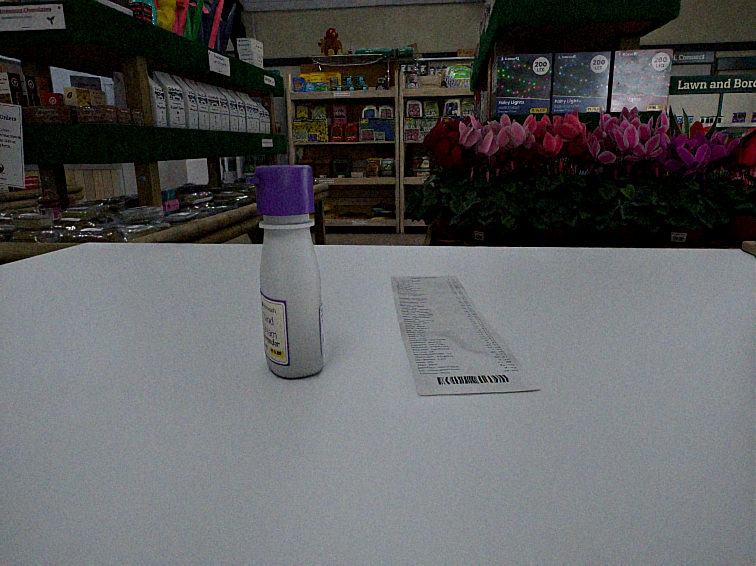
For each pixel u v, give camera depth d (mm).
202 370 308
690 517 181
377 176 5936
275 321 285
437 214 1656
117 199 3110
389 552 168
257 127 3564
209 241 2290
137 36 2143
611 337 349
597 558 164
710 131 1509
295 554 167
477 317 392
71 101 2042
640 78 1721
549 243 1580
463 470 209
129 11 2148
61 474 211
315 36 8329
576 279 499
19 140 2001
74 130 1976
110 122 1998
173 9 2465
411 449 224
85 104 2081
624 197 1475
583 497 192
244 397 274
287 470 211
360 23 8209
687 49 7760
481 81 3347
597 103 1763
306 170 278
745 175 1483
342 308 421
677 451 220
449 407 260
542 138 1530
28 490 201
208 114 2826
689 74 7839
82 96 2065
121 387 287
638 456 217
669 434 233
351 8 8172
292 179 273
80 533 178
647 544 169
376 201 6403
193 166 6093
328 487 200
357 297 451
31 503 194
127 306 436
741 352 321
